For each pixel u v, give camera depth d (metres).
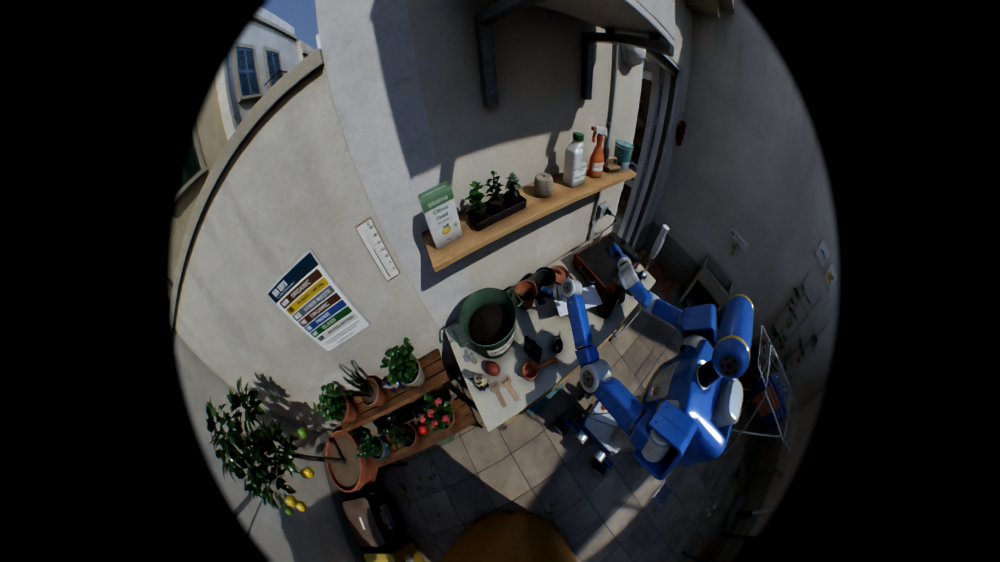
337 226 0.475
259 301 0.339
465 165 0.623
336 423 1.042
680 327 0.587
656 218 2.091
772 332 0.632
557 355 0.927
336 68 0.217
